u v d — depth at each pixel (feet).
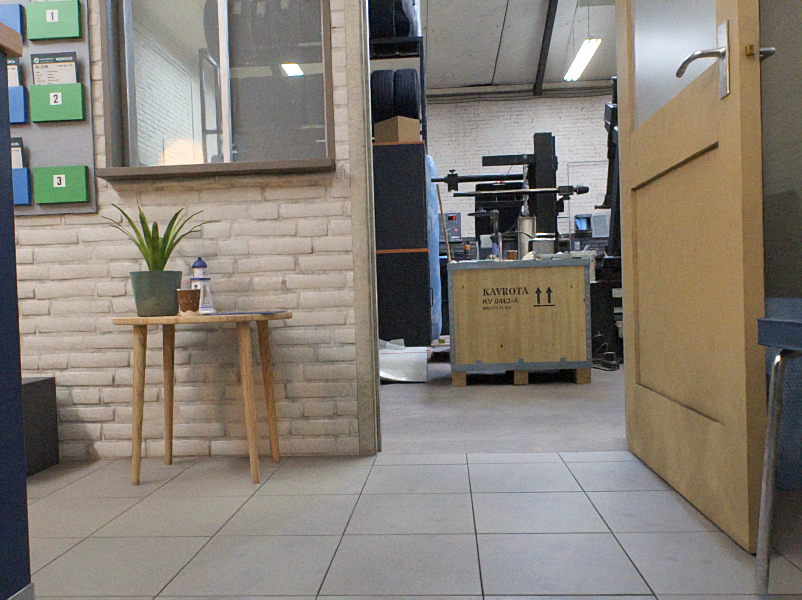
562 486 6.006
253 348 7.472
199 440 7.537
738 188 4.318
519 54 33.798
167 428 7.212
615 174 14.848
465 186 36.402
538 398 10.838
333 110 7.349
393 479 6.411
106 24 7.476
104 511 5.718
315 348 7.426
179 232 7.486
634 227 6.812
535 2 30.554
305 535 5.000
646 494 5.702
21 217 7.602
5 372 3.071
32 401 7.033
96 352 7.594
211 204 7.462
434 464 6.924
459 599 3.872
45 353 7.627
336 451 7.445
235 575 4.310
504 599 3.858
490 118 36.224
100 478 6.790
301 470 6.847
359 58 7.269
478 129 36.281
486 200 25.492
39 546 4.937
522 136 36.139
